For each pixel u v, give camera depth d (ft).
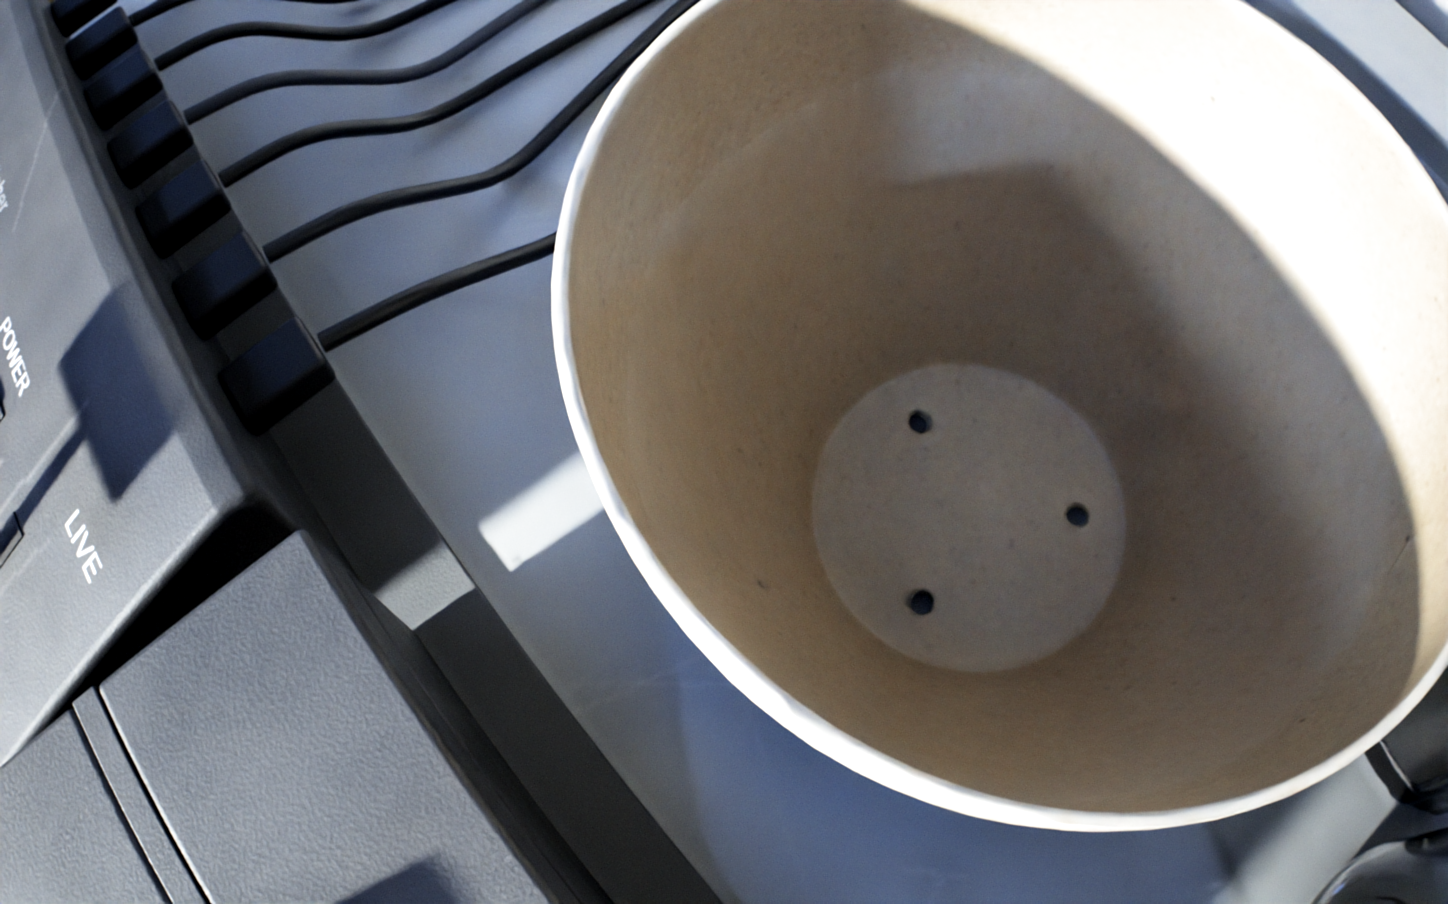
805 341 0.865
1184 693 0.676
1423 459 0.574
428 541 0.880
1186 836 0.766
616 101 0.580
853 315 0.883
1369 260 0.636
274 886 0.525
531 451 0.928
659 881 0.761
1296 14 0.768
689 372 0.756
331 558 0.642
